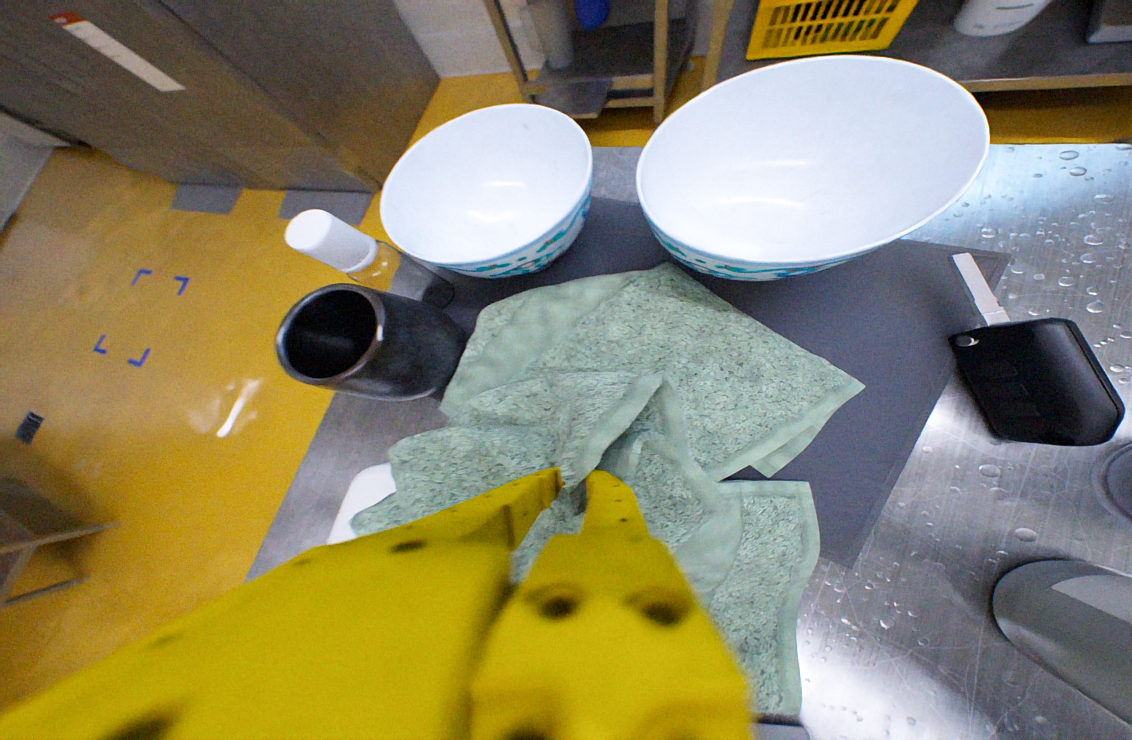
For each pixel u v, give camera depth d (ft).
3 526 4.400
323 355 0.539
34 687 4.708
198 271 5.816
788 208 0.500
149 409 5.360
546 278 0.633
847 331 0.484
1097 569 0.379
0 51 3.616
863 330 0.479
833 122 0.419
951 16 2.686
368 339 0.630
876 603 0.422
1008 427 0.405
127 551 4.806
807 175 0.474
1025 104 3.054
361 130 4.424
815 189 0.475
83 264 6.913
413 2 4.293
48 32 3.164
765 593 0.431
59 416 5.968
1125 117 2.837
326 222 0.425
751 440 0.409
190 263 5.930
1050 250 0.453
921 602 0.411
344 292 0.476
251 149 4.484
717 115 0.428
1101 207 0.449
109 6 2.712
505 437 0.398
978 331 0.408
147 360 5.650
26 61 3.688
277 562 0.669
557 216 0.597
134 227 6.699
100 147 5.559
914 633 0.407
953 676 0.391
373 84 4.366
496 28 3.167
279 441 4.507
